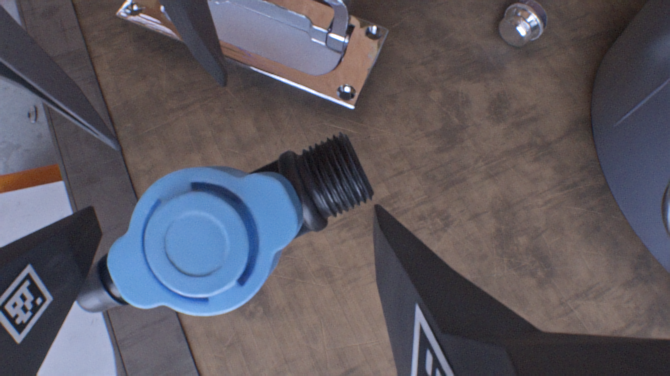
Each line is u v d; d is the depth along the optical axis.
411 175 0.251
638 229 0.246
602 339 0.054
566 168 0.262
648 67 0.223
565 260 0.241
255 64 0.250
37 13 0.265
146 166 0.237
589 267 0.241
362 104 0.265
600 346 0.050
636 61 0.235
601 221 0.252
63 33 0.262
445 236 0.239
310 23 0.267
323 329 0.216
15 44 0.107
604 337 0.057
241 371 0.205
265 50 0.269
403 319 0.094
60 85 0.110
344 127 0.258
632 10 0.318
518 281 0.234
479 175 0.255
